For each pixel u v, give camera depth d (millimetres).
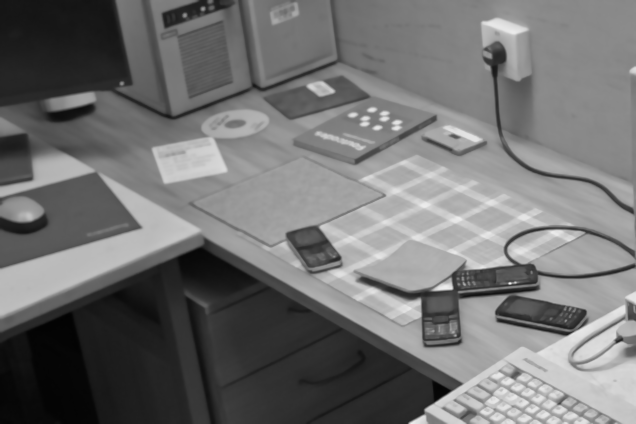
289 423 2892
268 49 3048
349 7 3096
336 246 2564
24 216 2589
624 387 2143
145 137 2934
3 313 2401
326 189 2728
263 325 2770
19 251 2551
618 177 2727
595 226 2588
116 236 2587
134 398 3047
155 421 3019
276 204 2691
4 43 2684
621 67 2618
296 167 2803
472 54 2883
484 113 2927
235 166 2821
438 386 3405
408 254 2518
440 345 2313
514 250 2530
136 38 2961
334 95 3024
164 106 2990
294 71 3111
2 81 2713
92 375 3152
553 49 2720
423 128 2918
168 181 2781
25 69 2716
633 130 2094
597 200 2661
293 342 2831
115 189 2725
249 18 3005
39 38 2698
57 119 3015
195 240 2590
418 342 2322
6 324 2407
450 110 2978
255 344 2773
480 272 2446
